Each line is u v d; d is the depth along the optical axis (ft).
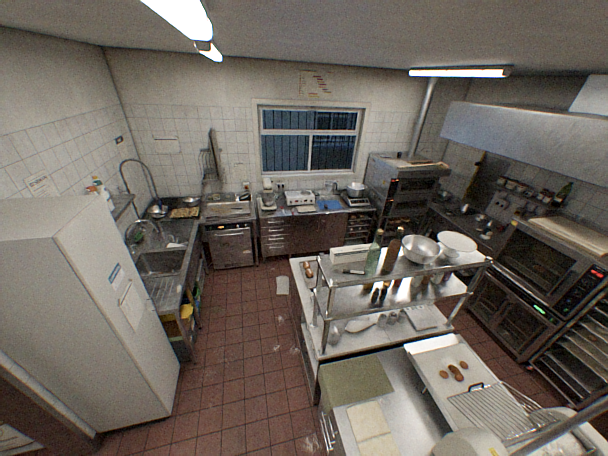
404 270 4.902
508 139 7.800
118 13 2.950
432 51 4.559
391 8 2.070
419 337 6.345
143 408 6.255
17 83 4.996
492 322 9.516
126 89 9.136
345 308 5.239
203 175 11.548
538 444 2.614
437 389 4.791
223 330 9.398
